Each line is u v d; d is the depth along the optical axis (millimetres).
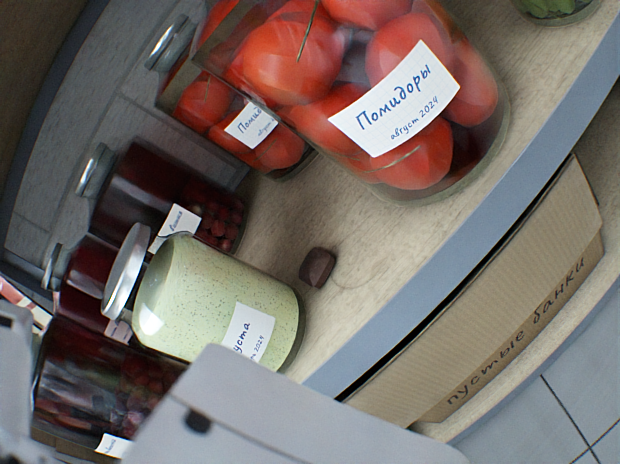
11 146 418
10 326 55
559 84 214
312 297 333
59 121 475
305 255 372
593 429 405
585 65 195
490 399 495
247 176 603
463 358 402
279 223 444
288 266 387
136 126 527
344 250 329
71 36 397
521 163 226
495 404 482
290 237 410
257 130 402
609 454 354
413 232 276
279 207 463
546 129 216
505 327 393
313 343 304
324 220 374
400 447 74
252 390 69
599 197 478
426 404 434
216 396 58
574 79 203
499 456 519
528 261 348
